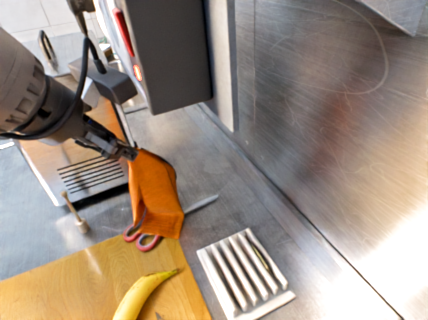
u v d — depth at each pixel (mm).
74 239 564
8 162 803
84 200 651
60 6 1709
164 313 434
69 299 465
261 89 474
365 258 370
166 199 531
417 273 300
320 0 301
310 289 444
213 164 714
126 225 581
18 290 485
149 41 174
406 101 250
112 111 553
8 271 519
